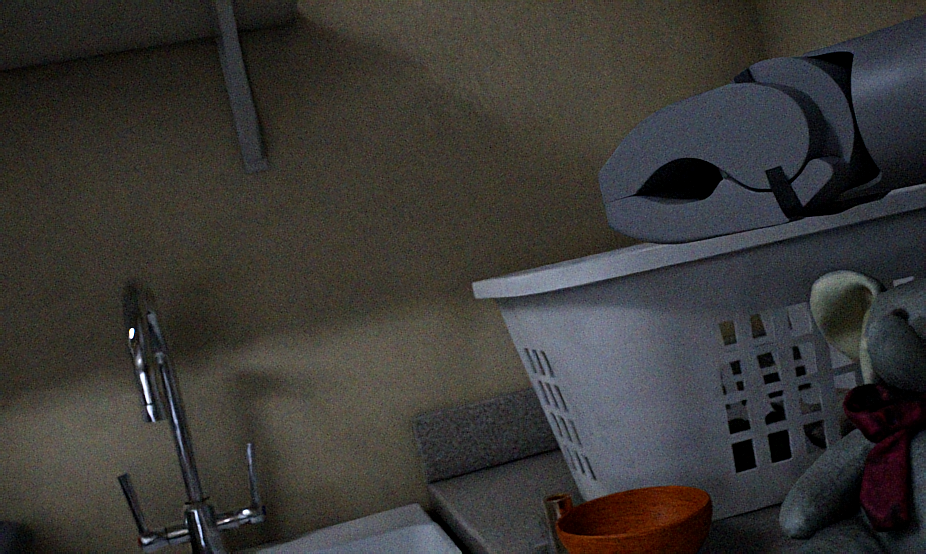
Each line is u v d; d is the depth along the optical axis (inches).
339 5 50.49
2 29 41.36
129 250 48.12
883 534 24.28
